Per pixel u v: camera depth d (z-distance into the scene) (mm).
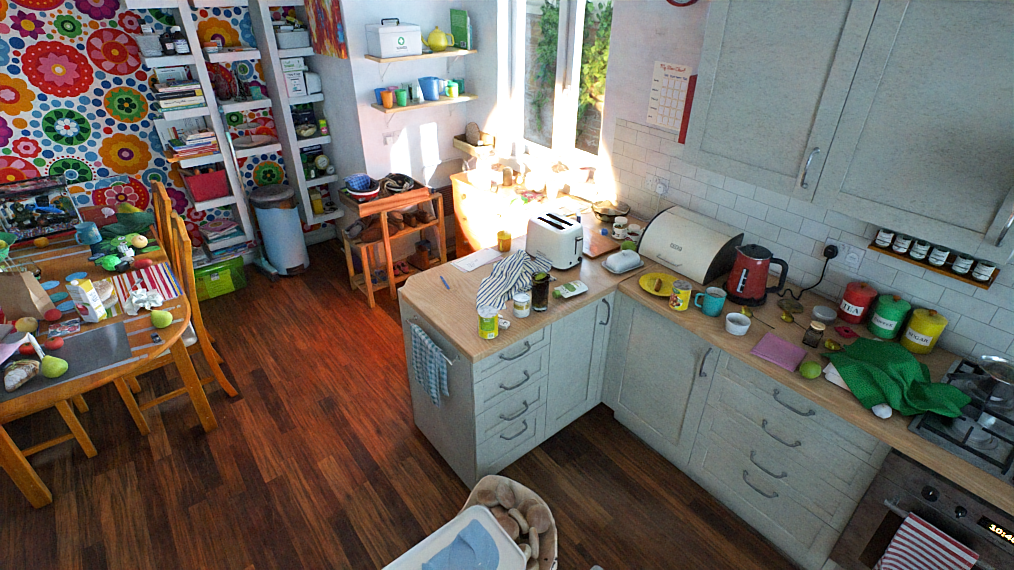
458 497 2336
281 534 2173
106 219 3026
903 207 1584
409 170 3726
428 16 3344
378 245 3818
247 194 3880
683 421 2282
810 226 2133
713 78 1917
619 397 2581
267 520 2226
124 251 2723
